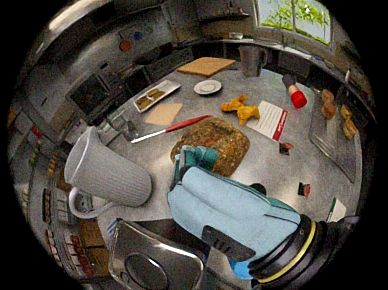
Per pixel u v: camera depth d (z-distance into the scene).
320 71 0.706
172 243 0.068
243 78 0.449
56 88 0.793
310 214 0.106
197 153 0.117
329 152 0.143
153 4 0.957
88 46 0.876
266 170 0.209
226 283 0.069
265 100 0.334
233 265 0.065
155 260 0.055
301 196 0.143
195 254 0.056
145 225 0.096
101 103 1.210
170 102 0.454
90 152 0.116
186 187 0.070
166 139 0.335
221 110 0.352
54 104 0.884
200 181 0.066
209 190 0.061
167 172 0.269
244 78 0.448
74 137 1.134
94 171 0.117
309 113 0.249
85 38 0.729
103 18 0.673
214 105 0.375
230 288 0.054
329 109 0.167
